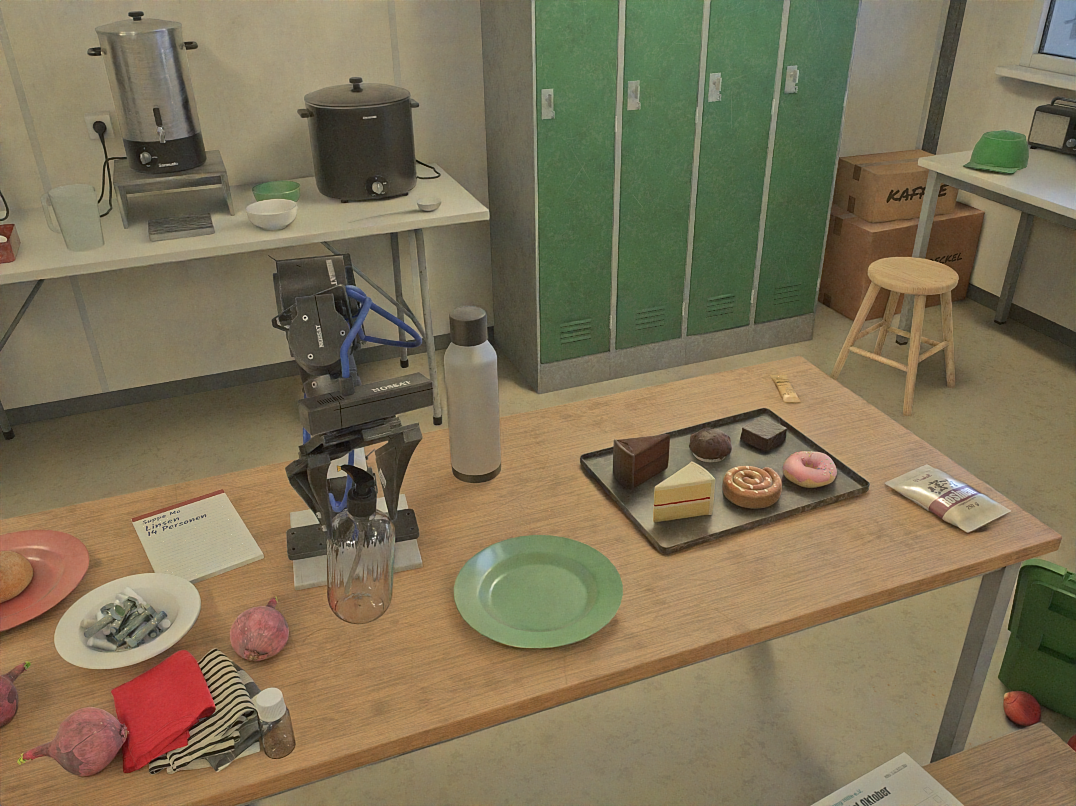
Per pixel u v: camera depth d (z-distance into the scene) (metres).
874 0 3.724
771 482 1.503
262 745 1.101
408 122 2.919
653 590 1.328
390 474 0.967
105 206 2.959
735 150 3.223
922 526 1.448
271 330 3.453
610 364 3.455
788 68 3.146
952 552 1.391
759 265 3.491
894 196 3.751
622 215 3.181
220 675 1.155
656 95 3.021
